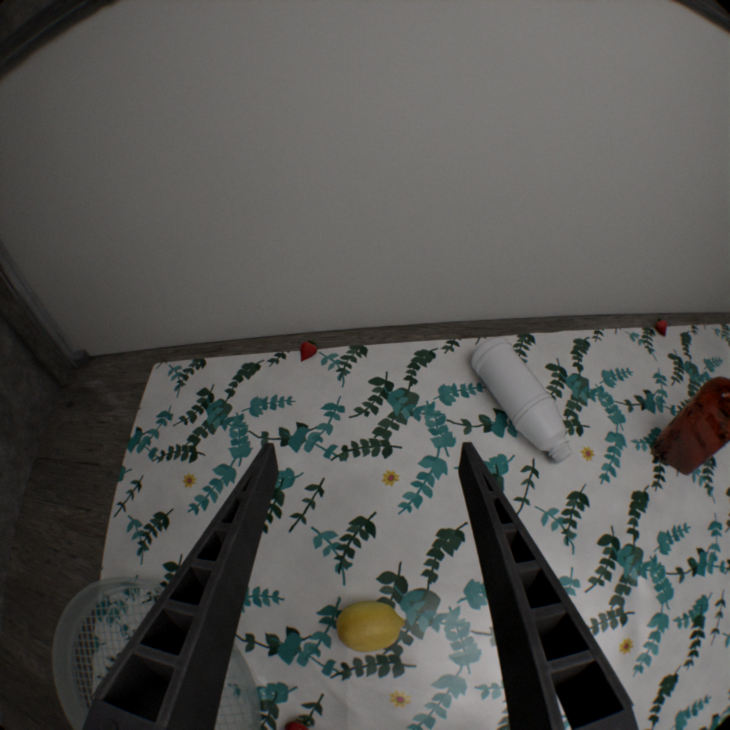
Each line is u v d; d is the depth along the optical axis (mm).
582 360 556
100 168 377
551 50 280
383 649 335
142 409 578
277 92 340
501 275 557
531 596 86
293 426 536
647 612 296
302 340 642
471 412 522
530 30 265
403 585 384
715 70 216
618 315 615
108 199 418
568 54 279
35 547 409
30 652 284
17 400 802
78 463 515
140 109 327
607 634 295
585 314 620
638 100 302
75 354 653
